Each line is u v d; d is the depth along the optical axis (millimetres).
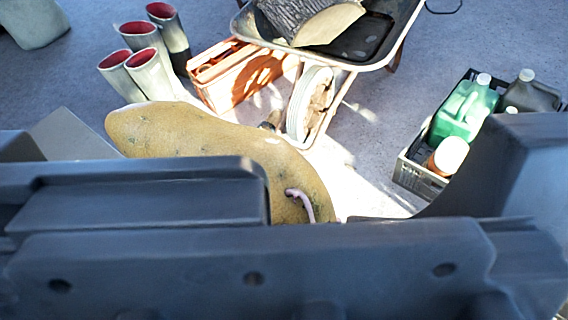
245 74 1695
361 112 1664
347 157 1527
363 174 1469
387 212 1359
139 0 2518
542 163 52
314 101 1496
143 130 148
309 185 150
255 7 1377
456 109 1343
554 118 56
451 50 1838
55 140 585
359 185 1441
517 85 1311
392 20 1523
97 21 2423
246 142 144
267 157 142
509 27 1892
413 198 1380
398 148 1523
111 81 1490
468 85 1405
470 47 1835
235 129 152
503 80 1439
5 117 1955
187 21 2283
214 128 149
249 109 1761
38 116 1924
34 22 2187
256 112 1743
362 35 1499
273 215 139
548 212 58
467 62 1774
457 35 1901
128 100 1604
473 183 63
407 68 1798
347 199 1412
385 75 1787
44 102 1987
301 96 1335
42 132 600
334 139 1591
